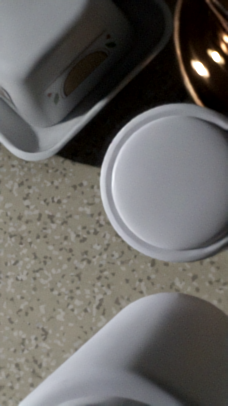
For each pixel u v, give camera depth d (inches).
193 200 5.86
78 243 18.30
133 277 17.84
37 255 18.50
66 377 4.07
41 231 18.58
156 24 18.24
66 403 3.86
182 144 5.87
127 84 18.68
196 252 5.91
